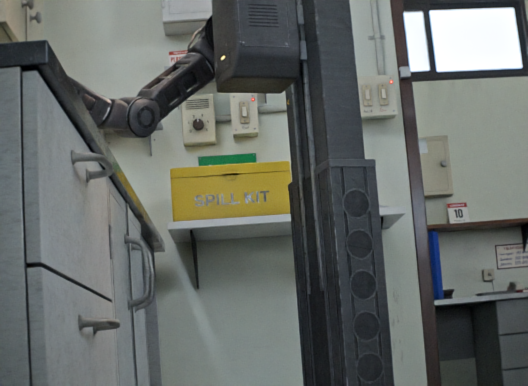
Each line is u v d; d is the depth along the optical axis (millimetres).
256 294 2861
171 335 2832
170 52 2911
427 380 2828
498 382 4608
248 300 2857
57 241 1124
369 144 2954
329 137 2002
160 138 2937
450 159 5268
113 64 2975
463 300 4577
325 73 2028
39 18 2617
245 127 2886
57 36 2986
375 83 2925
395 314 2863
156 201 2902
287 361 2829
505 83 5358
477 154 5278
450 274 5154
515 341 4566
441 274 4716
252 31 2029
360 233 1968
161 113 2112
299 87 2151
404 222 2914
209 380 2812
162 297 2851
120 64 2975
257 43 2027
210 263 2874
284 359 2829
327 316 1994
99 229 1506
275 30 2046
